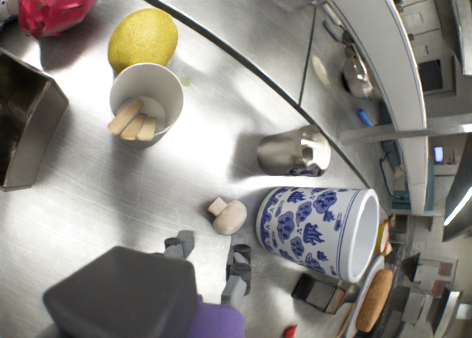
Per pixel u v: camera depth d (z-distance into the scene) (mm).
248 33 287
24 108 96
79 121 143
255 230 274
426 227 2691
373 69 218
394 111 272
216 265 232
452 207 465
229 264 101
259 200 281
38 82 93
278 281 302
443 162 1877
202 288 216
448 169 1697
